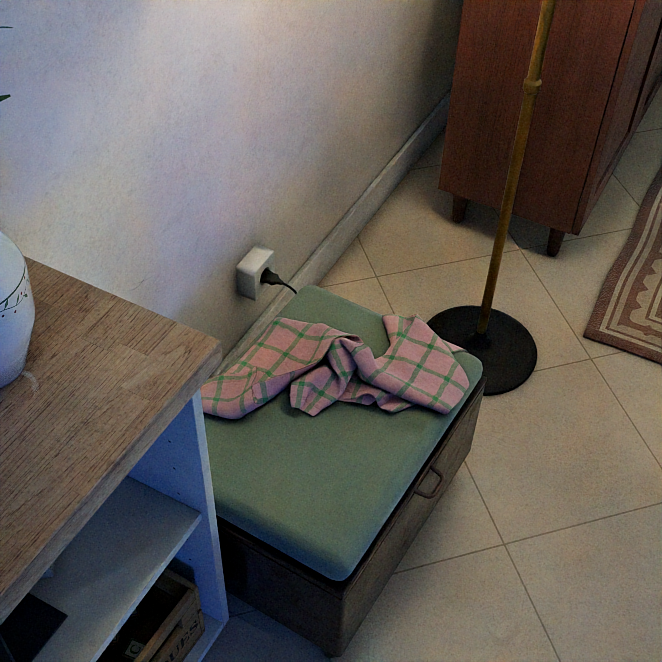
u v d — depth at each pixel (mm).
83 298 1116
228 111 1635
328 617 1483
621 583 1782
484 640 1696
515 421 2045
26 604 1251
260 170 1833
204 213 1693
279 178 1926
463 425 1695
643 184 2644
